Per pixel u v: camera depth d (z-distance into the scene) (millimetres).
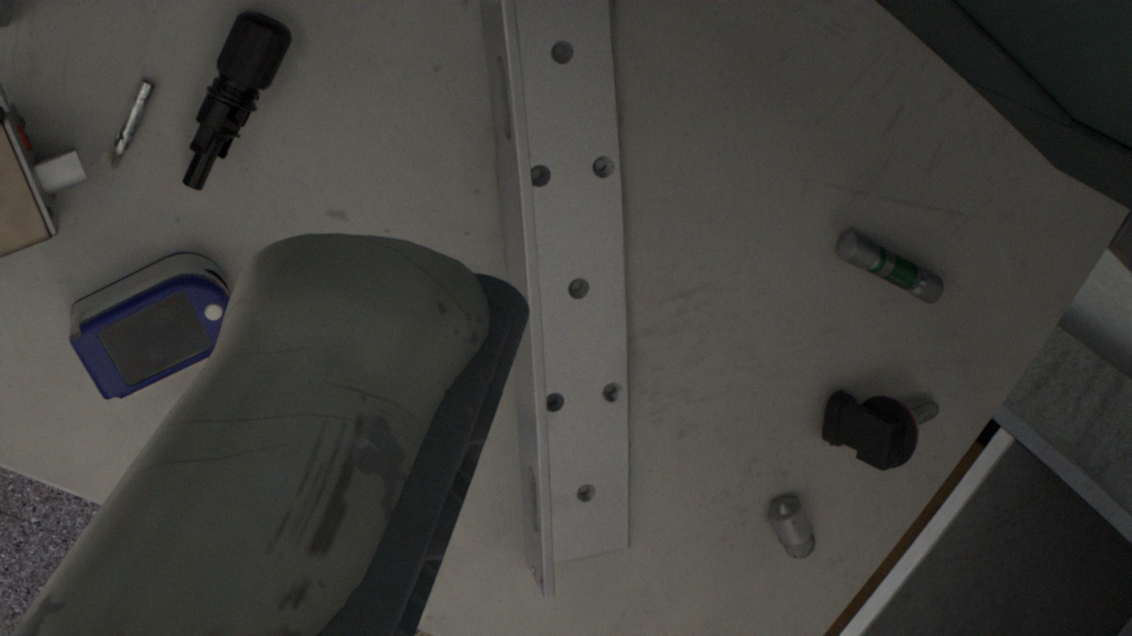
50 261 442
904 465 527
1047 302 482
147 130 418
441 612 551
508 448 506
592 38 404
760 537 543
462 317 53
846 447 519
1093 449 1281
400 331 52
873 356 493
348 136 425
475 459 58
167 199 433
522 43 404
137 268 447
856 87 423
